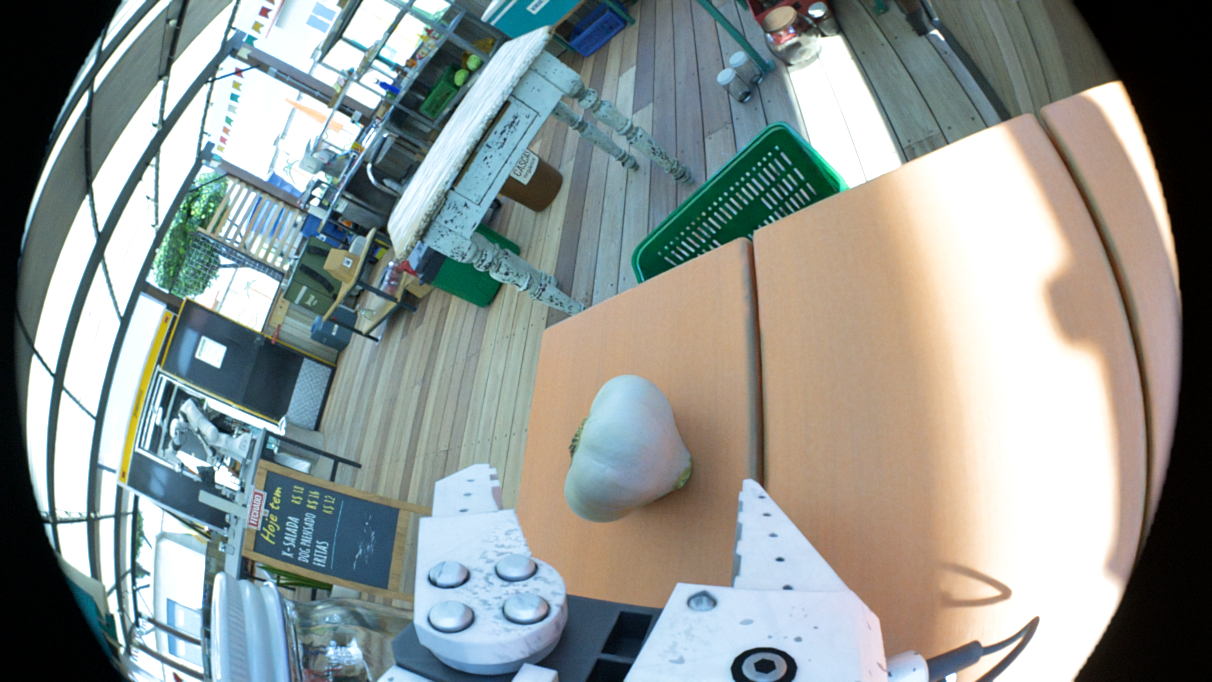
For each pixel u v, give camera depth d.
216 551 6.834
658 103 2.248
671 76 2.266
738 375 0.171
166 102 2.745
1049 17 0.171
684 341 0.197
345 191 4.750
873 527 0.116
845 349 0.143
